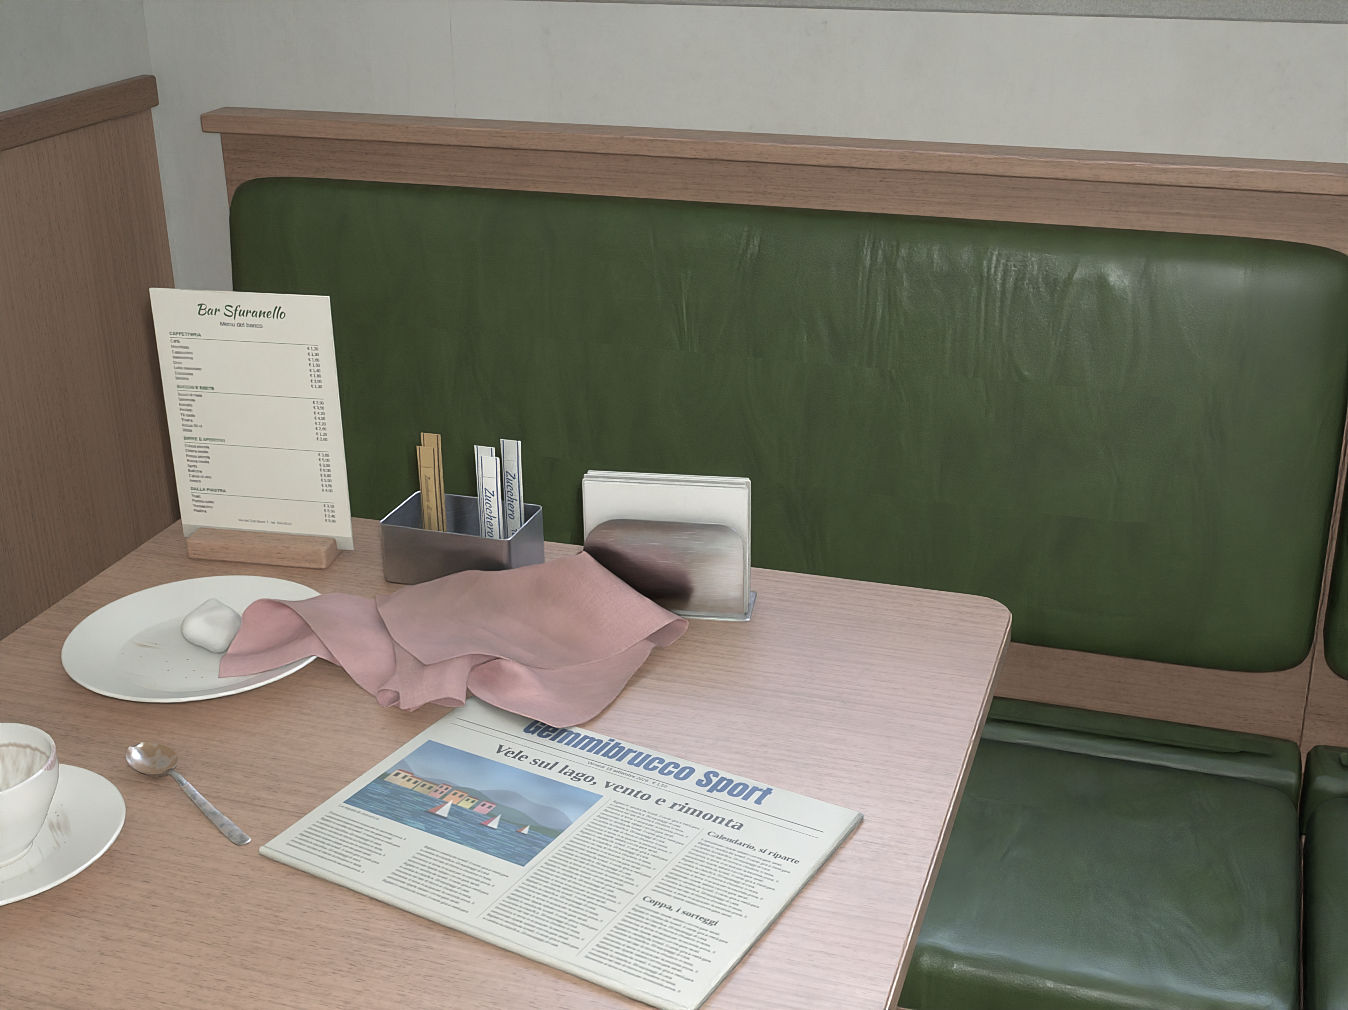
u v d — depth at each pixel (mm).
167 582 1325
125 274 1862
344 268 1830
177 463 1358
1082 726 1672
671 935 902
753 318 1698
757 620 1252
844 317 1668
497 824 1000
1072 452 1633
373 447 1881
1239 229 1552
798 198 1675
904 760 1071
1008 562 1685
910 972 1365
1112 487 1630
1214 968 1330
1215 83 1528
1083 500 1643
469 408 1829
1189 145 1556
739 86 1670
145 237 1888
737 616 1252
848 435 1701
